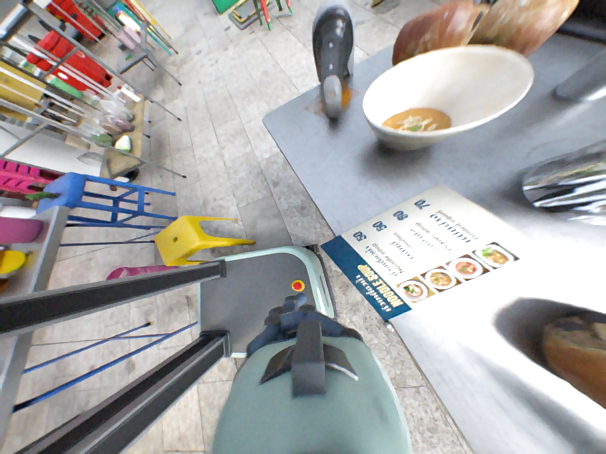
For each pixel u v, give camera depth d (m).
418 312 0.151
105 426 0.233
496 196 0.157
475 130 0.180
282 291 0.450
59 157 1.022
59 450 0.209
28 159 0.949
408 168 0.191
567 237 0.135
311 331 0.073
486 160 0.168
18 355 0.345
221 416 0.056
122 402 0.272
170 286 0.365
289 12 1.312
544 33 0.158
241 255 0.529
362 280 0.170
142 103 1.118
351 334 0.091
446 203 0.167
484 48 0.135
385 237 0.175
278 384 0.057
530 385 0.119
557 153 0.152
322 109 0.258
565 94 0.159
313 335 0.070
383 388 0.060
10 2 0.653
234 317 0.473
